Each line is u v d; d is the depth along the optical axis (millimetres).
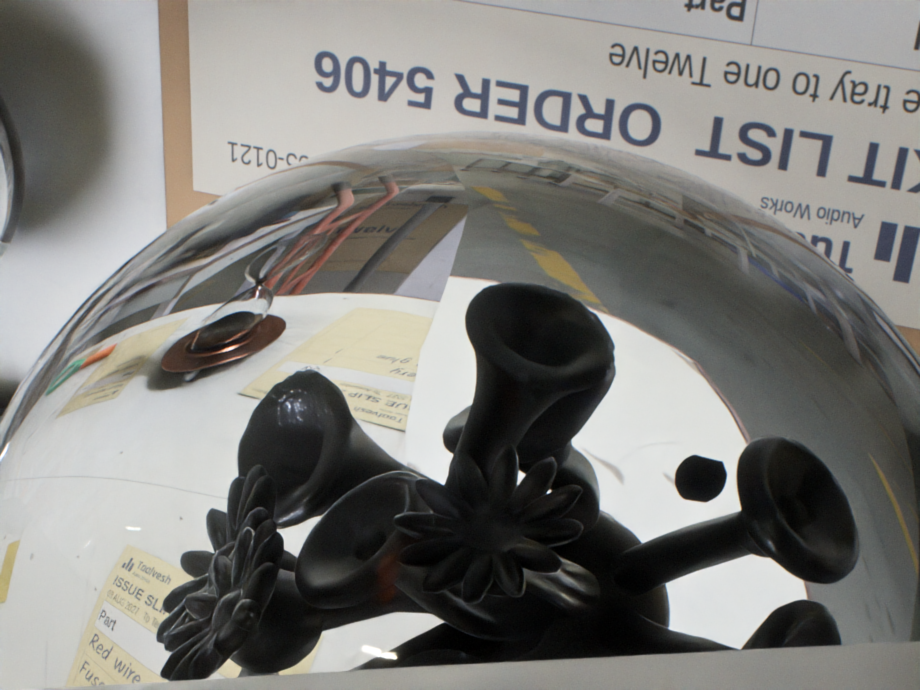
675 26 463
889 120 457
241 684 69
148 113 538
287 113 517
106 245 570
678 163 483
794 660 66
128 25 524
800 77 459
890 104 454
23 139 559
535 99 488
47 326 596
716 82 467
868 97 455
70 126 550
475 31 483
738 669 66
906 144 458
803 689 62
